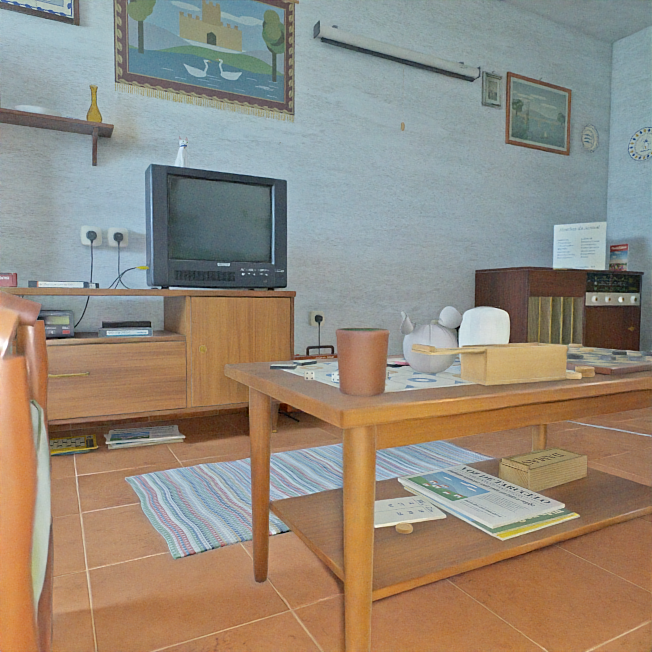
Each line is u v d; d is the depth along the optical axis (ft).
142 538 4.131
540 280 9.916
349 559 2.314
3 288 5.610
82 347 6.021
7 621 1.083
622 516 3.312
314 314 9.173
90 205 7.527
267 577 3.565
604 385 2.844
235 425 7.848
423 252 10.377
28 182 7.152
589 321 10.649
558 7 11.208
